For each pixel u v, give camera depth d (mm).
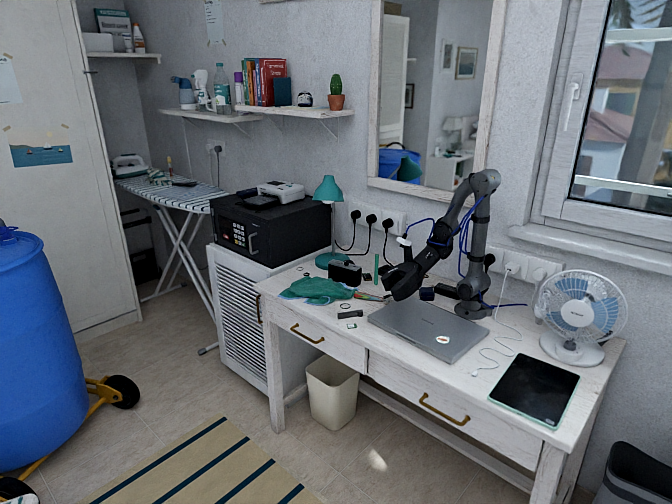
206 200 2255
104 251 2532
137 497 1653
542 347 1272
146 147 3145
